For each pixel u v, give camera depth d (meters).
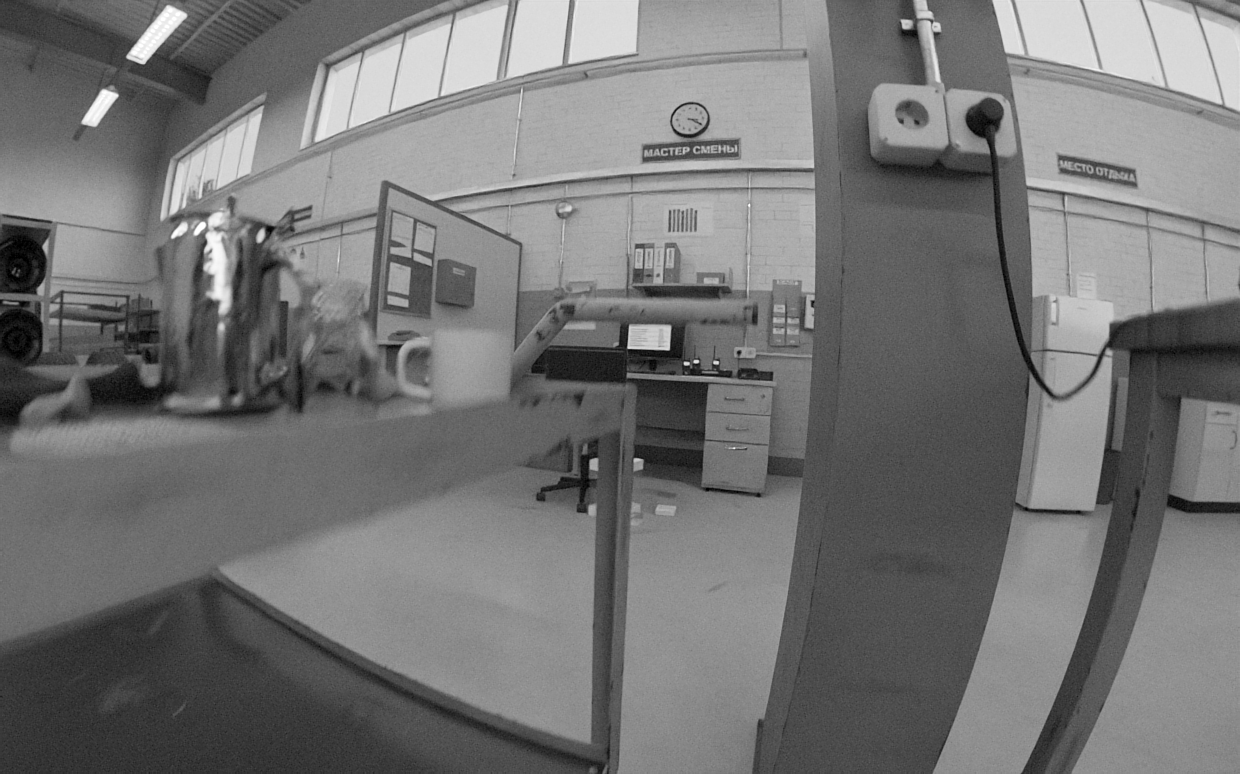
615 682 0.537
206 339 0.306
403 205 2.602
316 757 0.493
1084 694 0.366
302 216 5.054
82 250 5.744
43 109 4.139
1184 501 2.070
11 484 0.054
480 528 2.105
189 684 0.543
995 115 0.345
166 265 0.291
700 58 3.452
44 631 0.484
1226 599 0.960
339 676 0.689
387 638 1.138
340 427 0.161
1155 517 0.339
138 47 3.185
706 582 1.672
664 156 3.616
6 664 0.358
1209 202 2.107
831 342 0.560
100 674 0.466
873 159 0.461
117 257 6.549
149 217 7.083
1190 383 0.283
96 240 6.007
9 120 3.552
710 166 3.455
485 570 1.665
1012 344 0.428
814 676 0.518
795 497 2.893
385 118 4.542
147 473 0.090
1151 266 2.396
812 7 0.600
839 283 0.500
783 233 3.385
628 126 3.692
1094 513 2.267
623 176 3.721
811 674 0.520
